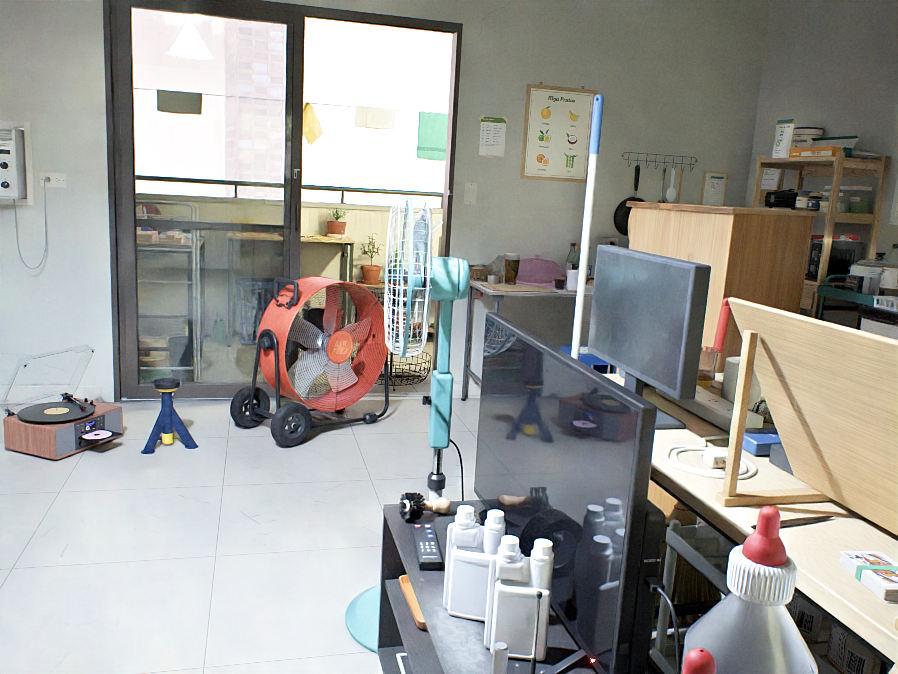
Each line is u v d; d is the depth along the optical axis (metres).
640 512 1.042
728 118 4.643
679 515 2.128
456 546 1.334
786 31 4.425
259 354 3.664
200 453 3.428
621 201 4.581
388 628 1.846
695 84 4.546
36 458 3.257
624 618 1.071
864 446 0.991
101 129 3.818
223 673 1.935
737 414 1.109
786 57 4.424
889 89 3.702
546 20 4.252
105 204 3.892
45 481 3.029
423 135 5.641
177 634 2.085
